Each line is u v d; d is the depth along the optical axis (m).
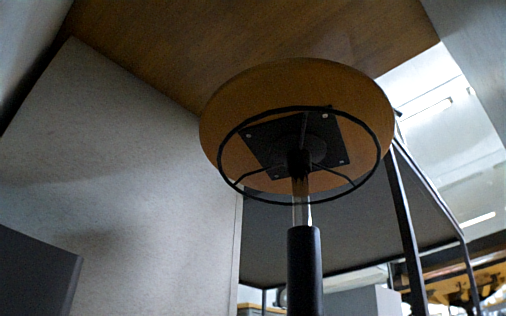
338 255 1.885
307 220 0.449
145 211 0.741
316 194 1.277
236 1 0.697
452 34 0.467
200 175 0.930
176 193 0.836
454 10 0.335
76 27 0.746
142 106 0.865
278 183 0.646
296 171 0.501
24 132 0.580
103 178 0.690
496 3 0.174
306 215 0.453
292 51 0.809
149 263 0.690
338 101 0.456
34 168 0.572
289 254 0.419
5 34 0.346
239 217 0.980
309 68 0.412
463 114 3.851
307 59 0.413
